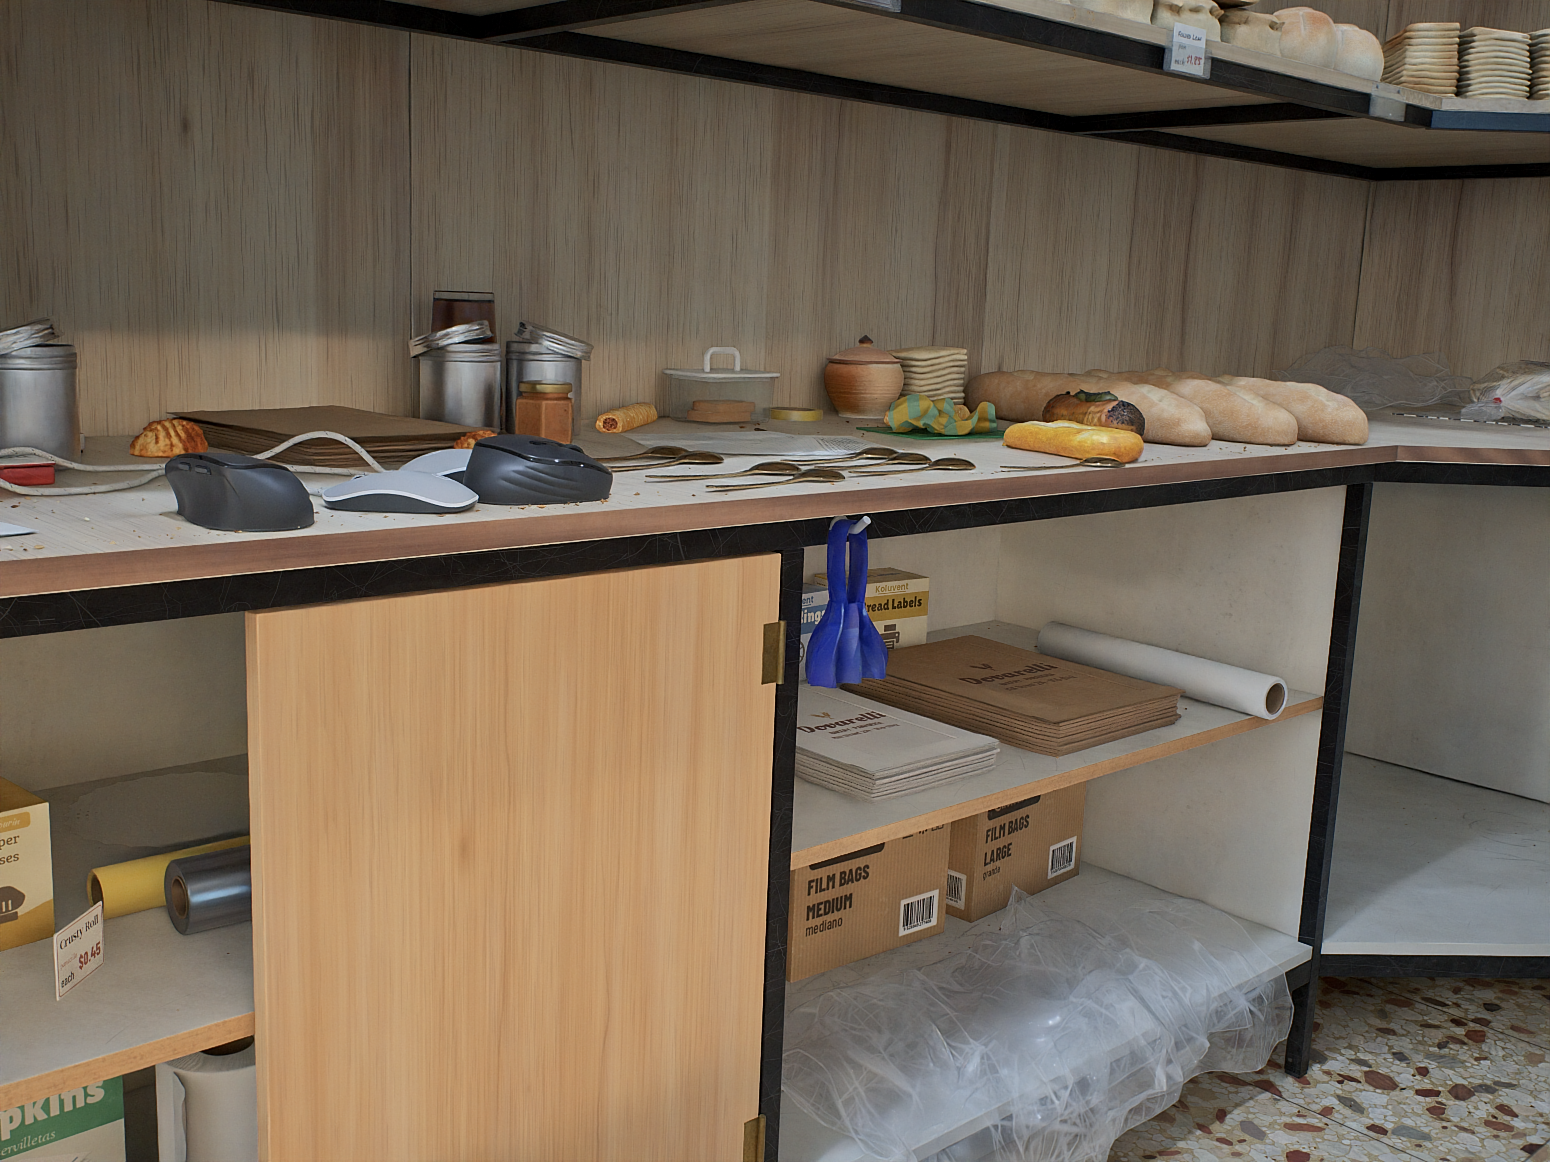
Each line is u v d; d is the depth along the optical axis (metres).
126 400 1.544
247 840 1.312
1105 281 2.597
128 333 1.535
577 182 1.860
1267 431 1.918
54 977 1.136
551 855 1.218
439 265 1.754
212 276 1.582
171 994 1.117
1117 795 2.380
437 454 1.269
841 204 2.159
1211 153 2.699
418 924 1.144
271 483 1.014
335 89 1.638
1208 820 2.265
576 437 1.699
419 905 1.142
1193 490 1.756
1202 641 2.243
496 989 1.202
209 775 1.582
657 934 1.308
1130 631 2.333
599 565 1.203
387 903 1.123
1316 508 2.093
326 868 1.085
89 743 1.564
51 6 1.440
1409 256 3.094
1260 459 1.794
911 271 2.276
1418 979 2.531
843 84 2.089
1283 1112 2.096
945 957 2.068
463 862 1.162
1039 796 2.263
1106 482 1.595
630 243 1.927
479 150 1.764
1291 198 2.949
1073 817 2.344
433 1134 1.184
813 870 1.965
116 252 1.514
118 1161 1.416
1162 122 2.309
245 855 1.235
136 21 1.492
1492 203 2.966
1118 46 1.683
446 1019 1.175
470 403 1.596
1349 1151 2.005
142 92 1.507
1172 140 2.615
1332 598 2.088
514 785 1.182
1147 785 2.338
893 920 2.077
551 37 1.773
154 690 1.601
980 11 1.527
